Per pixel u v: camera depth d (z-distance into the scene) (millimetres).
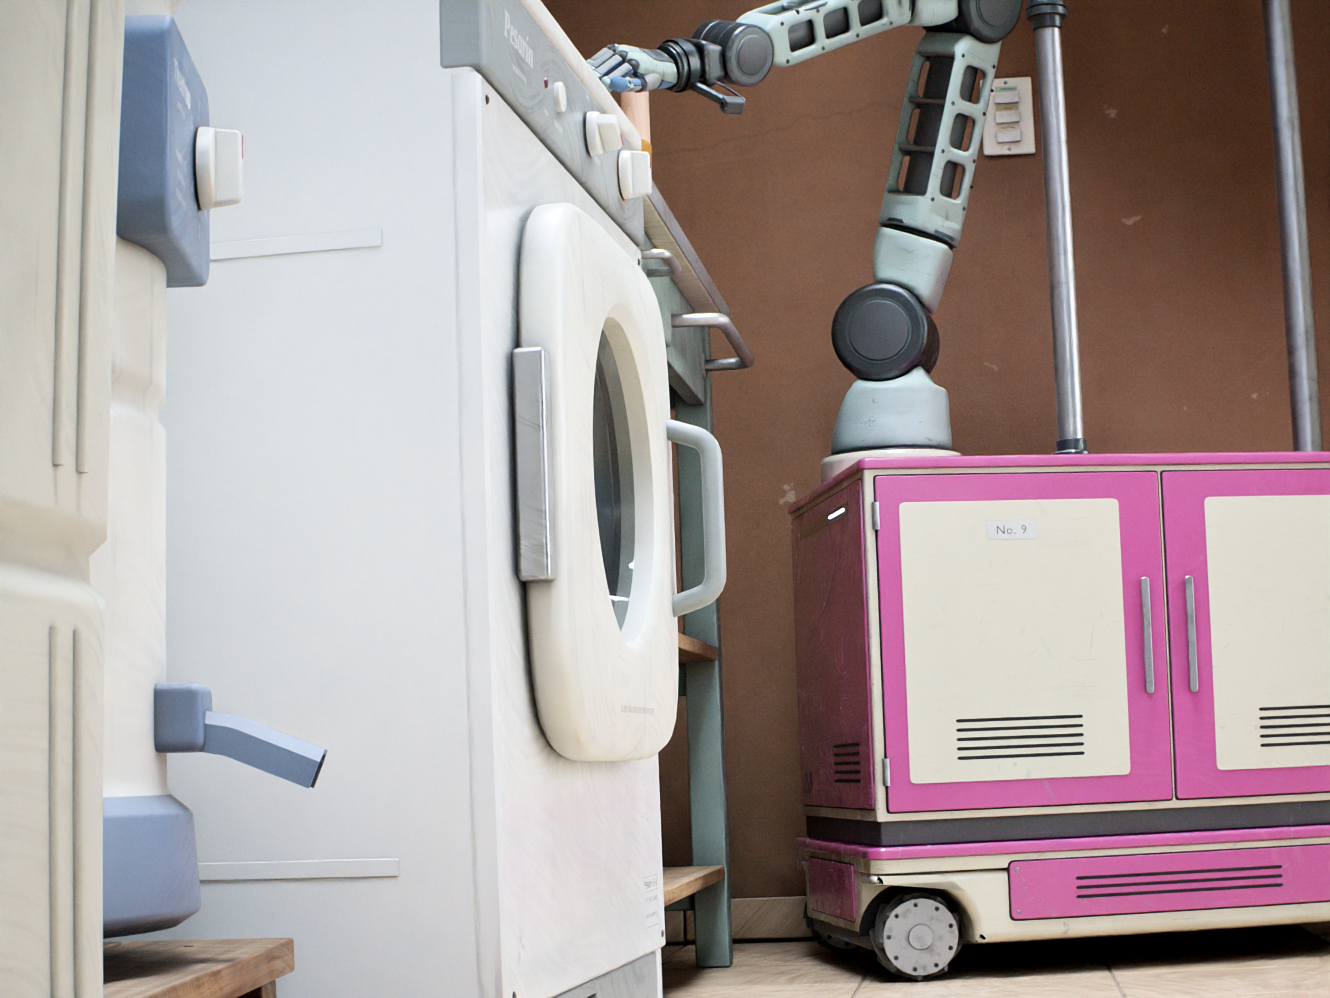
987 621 2886
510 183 1690
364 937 1593
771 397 3639
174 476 1627
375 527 1605
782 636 3620
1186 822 2918
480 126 1611
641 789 2089
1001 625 2888
